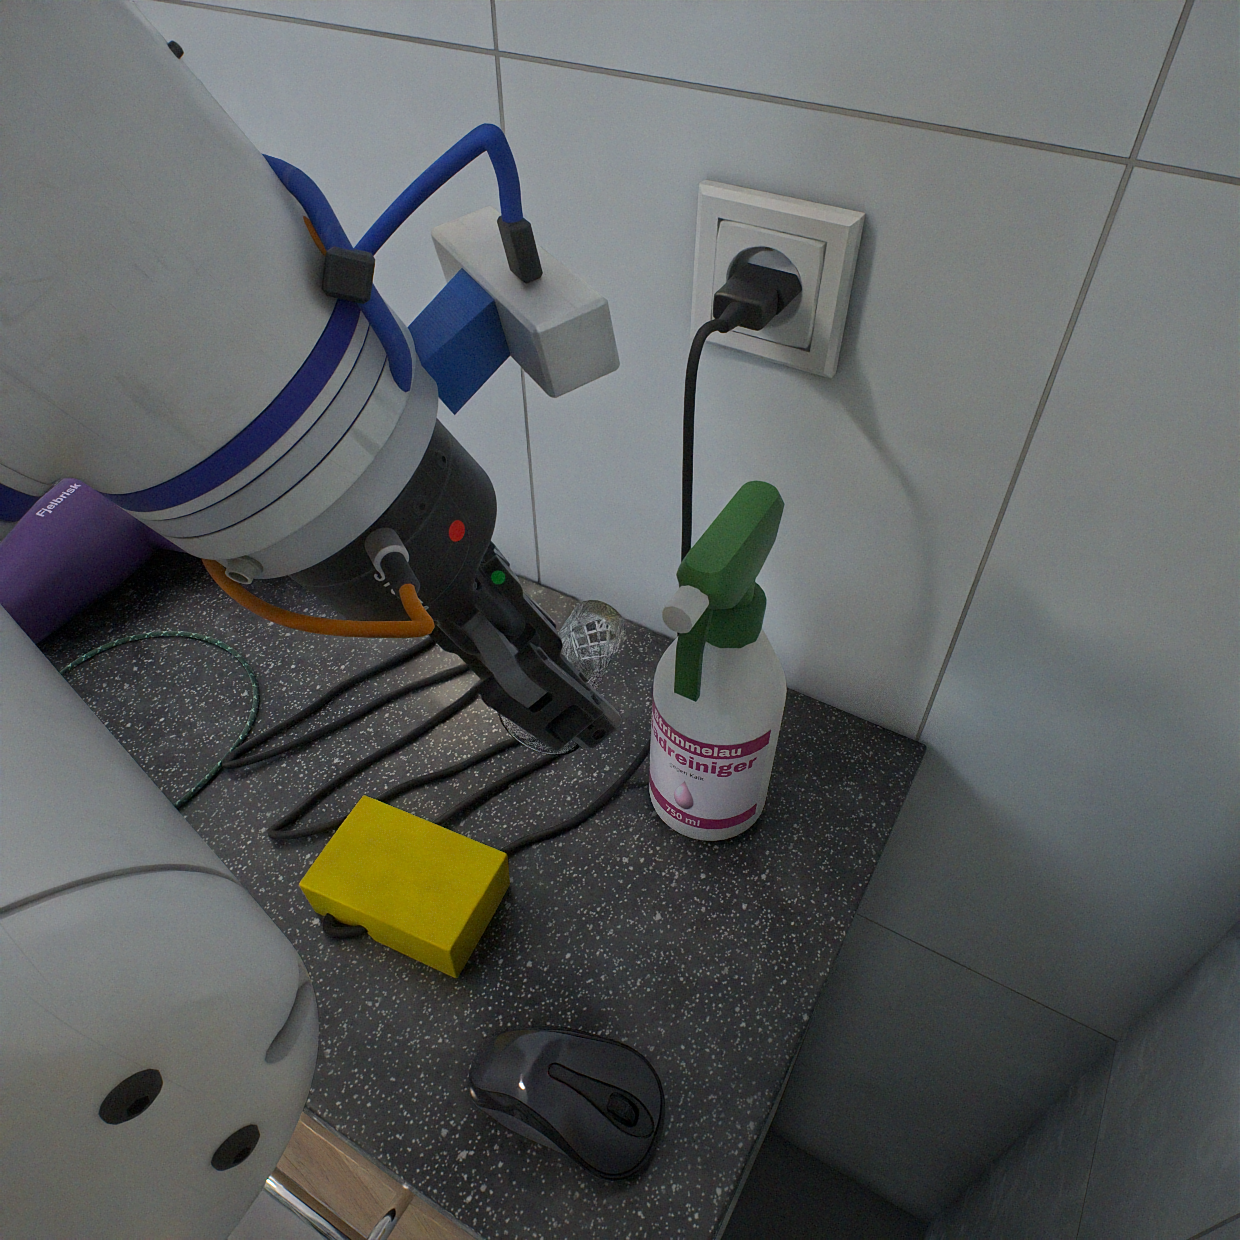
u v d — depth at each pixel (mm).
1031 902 650
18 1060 93
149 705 623
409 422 273
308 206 239
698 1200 417
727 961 497
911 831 669
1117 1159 595
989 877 657
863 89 383
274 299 227
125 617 683
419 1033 470
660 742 505
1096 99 345
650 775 548
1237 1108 462
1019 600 500
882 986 826
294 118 551
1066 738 542
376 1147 432
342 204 574
